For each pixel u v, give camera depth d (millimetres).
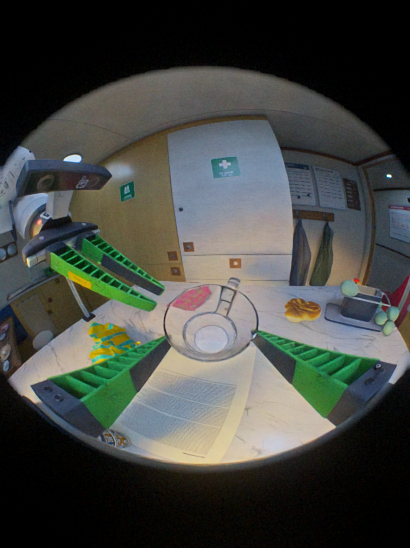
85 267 100
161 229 866
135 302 117
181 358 340
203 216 764
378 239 1092
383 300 632
